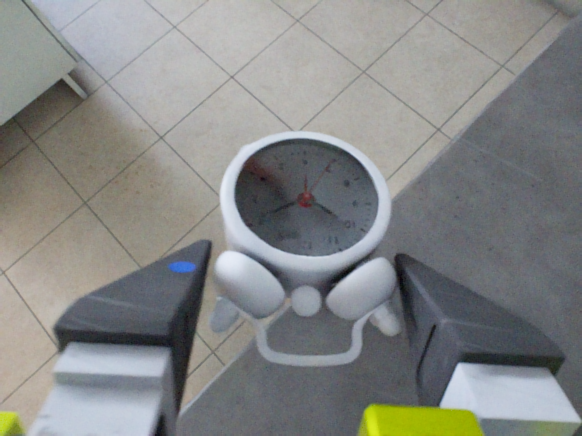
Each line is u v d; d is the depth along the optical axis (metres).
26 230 1.255
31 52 1.149
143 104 1.358
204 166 1.272
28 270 1.216
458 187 0.241
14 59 1.129
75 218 1.254
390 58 1.336
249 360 0.221
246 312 0.137
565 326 0.214
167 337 0.096
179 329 0.105
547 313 0.217
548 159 0.242
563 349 0.211
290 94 1.325
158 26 1.450
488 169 0.243
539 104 0.253
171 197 1.250
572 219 0.230
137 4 1.488
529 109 0.252
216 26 1.430
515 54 1.305
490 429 0.092
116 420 0.085
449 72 1.304
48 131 1.355
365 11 1.400
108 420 0.085
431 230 0.235
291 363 0.132
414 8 1.388
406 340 0.218
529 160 0.243
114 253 1.211
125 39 1.444
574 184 0.236
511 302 0.220
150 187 1.265
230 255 0.139
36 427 0.082
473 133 0.250
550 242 0.227
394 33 1.364
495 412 0.091
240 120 1.311
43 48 1.166
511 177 0.240
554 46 0.264
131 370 0.091
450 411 0.083
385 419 0.081
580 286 0.219
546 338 0.107
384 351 0.217
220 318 0.135
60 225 1.251
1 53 1.095
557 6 1.335
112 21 1.473
